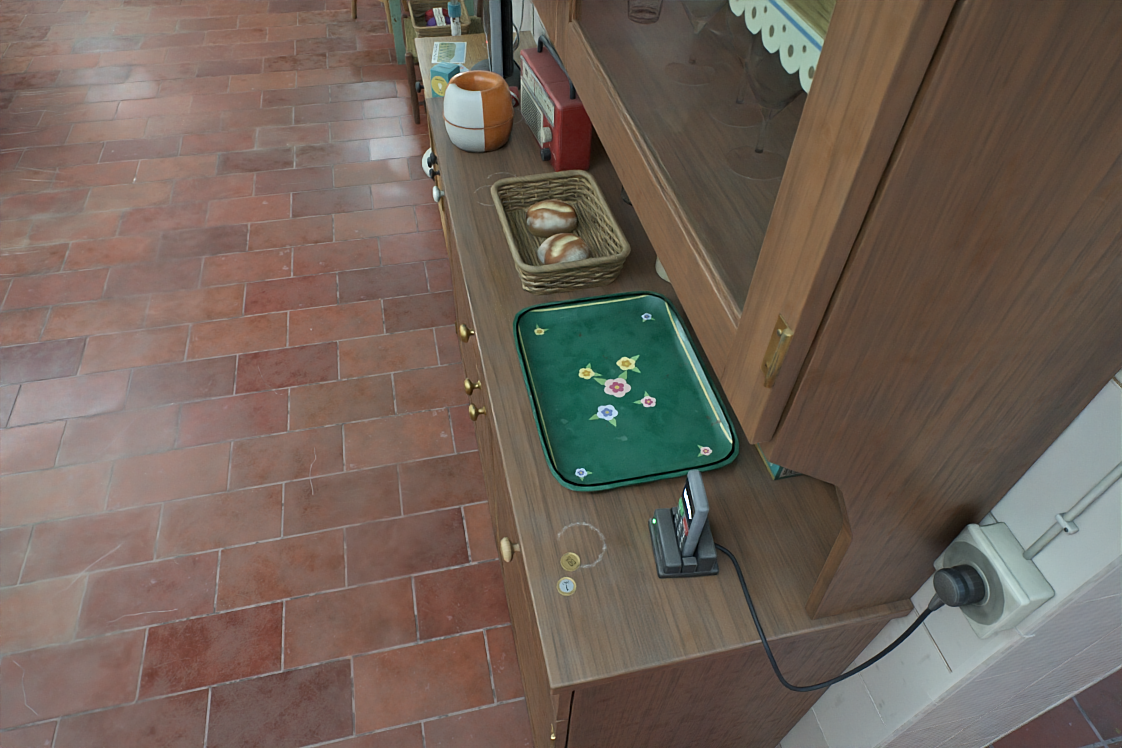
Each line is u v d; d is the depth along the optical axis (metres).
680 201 0.619
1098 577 0.610
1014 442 0.610
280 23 3.895
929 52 0.313
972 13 0.300
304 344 2.329
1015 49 0.318
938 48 0.314
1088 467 0.603
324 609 1.748
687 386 1.073
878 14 0.320
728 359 0.538
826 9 0.456
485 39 2.386
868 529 0.679
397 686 1.633
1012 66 0.325
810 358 0.458
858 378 0.485
